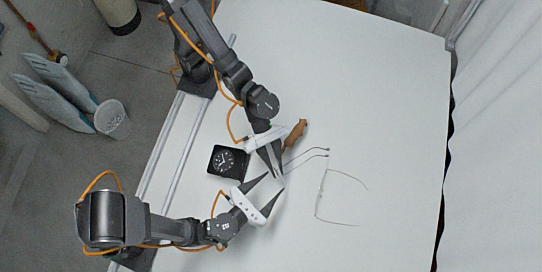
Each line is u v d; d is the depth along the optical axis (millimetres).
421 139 998
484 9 916
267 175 956
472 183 770
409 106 1041
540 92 565
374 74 1085
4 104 1572
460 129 937
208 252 873
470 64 941
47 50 1689
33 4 1552
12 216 1705
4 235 1657
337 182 948
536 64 580
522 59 659
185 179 950
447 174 942
